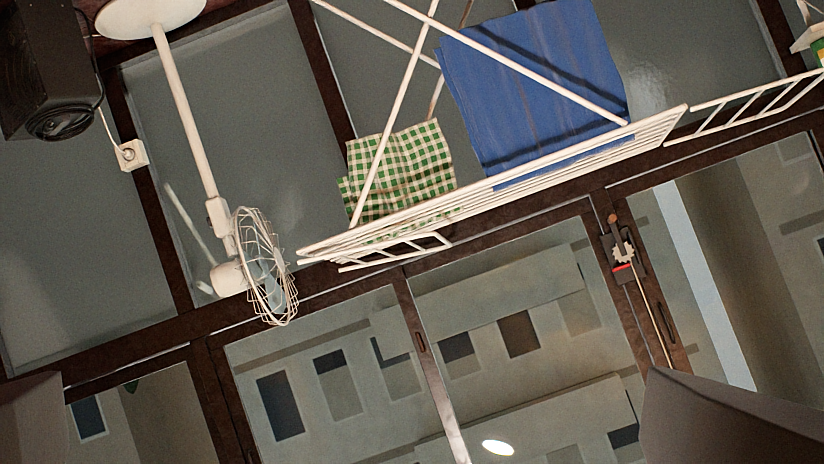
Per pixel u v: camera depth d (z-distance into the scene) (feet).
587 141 7.624
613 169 9.574
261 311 9.958
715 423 0.310
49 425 0.341
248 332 10.036
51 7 8.648
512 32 8.223
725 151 9.511
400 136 8.853
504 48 8.211
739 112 8.409
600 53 8.152
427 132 8.800
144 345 10.102
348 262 9.870
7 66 9.020
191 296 10.102
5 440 0.300
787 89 7.891
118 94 10.346
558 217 9.797
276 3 10.229
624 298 9.657
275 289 9.495
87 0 9.011
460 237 9.733
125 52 10.325
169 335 10.073
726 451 0.304
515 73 8.200
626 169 9.557
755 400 0.309
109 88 10.364
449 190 8.726
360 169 8.842
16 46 8.579
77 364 10.187
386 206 8.770
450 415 9.701
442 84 9.488
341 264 9.878
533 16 8.223
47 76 8.405
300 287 9.920
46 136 9.102
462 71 8.287
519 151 8.177
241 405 9.995
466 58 8.255
